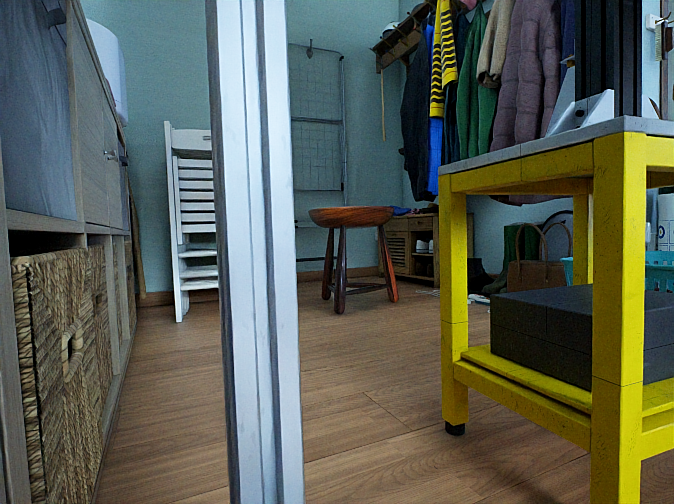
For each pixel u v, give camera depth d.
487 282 2.147
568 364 0.521
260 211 0.201
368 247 3.063
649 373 0.507
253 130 0.198
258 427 0.197
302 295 2.242
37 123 0.414
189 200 1.801
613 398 0.407
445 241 0.667
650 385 0.508
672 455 0.598
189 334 1.438
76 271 0.492
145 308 1.985
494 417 0.741
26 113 0.379
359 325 1.494
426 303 1.887
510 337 0.617
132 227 1.781
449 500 0.519
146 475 0.593
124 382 0.979
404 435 0.687
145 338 1.398
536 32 1.567
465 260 0.666
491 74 1.786
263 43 0.190
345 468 0.597
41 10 0.452
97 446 0.554
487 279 2.149
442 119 2.127
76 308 0.485
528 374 0.562
